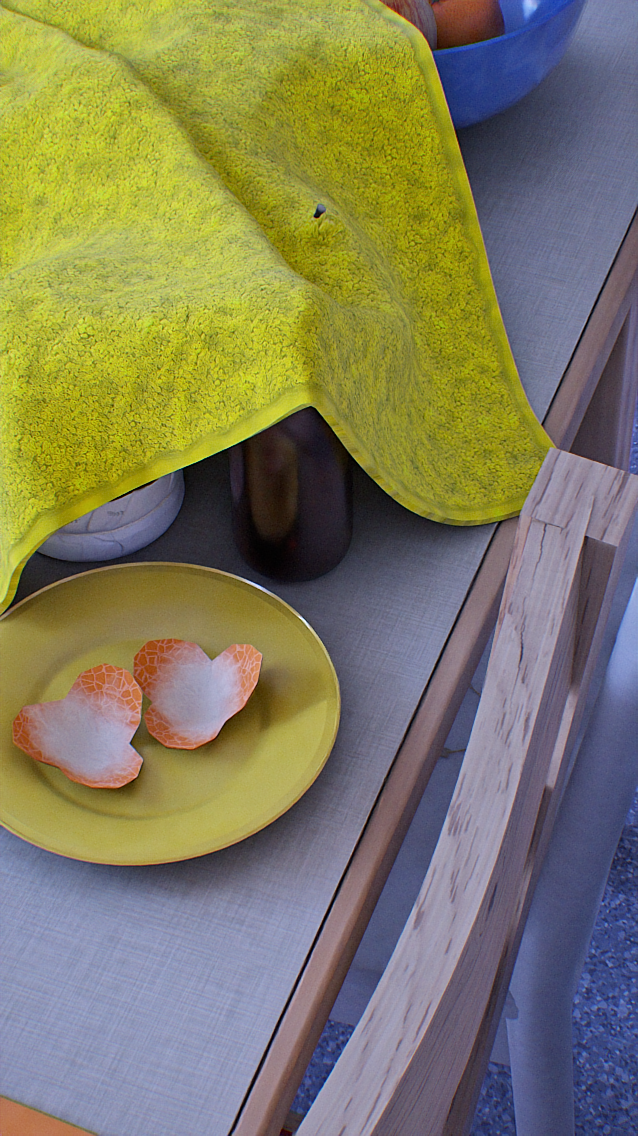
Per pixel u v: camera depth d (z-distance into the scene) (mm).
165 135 1094
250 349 966
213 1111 877
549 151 1276
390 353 1035
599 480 804
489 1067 1739
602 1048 1748
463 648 1033
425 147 1164
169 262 1032
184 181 1070
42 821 953
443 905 685
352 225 1088
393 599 1053
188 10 1195
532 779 760
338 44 1168
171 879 950
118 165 1100
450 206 1162
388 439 1039
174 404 983
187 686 1010
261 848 960
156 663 1010
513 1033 1268
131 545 1066
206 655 1013
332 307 982
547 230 1230
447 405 1121
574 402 1141
